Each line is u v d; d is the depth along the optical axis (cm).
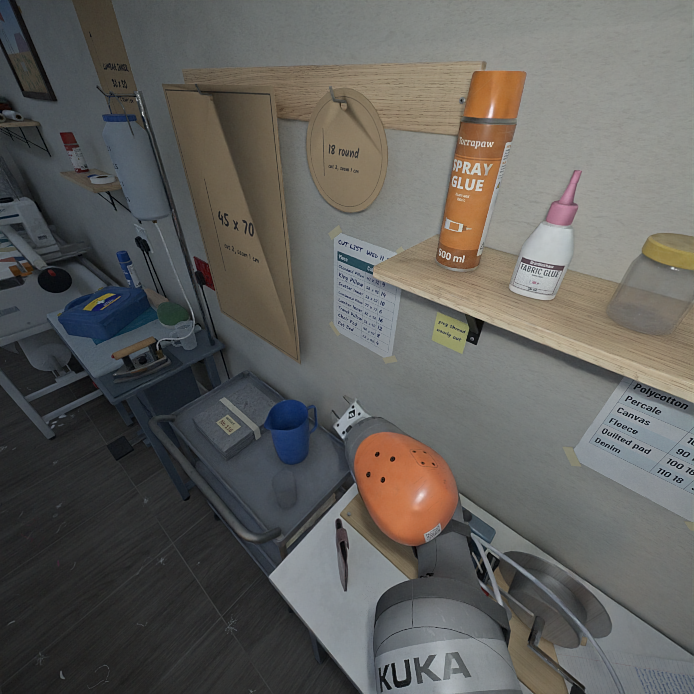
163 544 163.7
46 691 123.6
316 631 69.2
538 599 57.7
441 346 75.3
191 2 78.2
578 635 55.3
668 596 66.0
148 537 166.1
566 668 64.3
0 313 168.5
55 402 234.9
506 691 28.4
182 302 179.4
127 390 125.9
